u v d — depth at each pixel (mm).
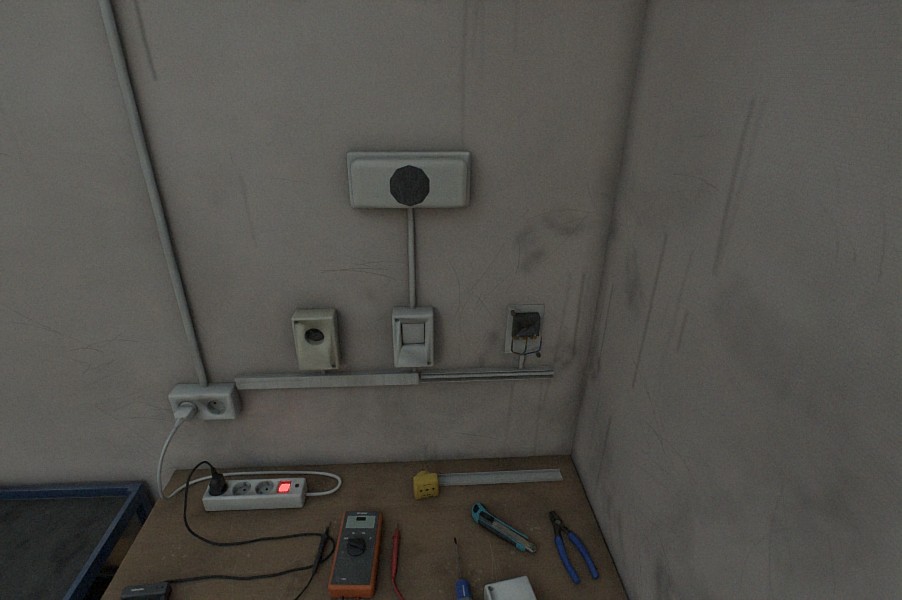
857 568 409
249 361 1016
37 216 851
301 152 831
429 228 909
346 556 900
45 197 837
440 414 1113
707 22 605
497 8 752
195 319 963
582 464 1112
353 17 745
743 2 538
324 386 1036
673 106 691
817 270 447
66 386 1015
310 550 951
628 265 852
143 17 726
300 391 1059
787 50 476
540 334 1028
